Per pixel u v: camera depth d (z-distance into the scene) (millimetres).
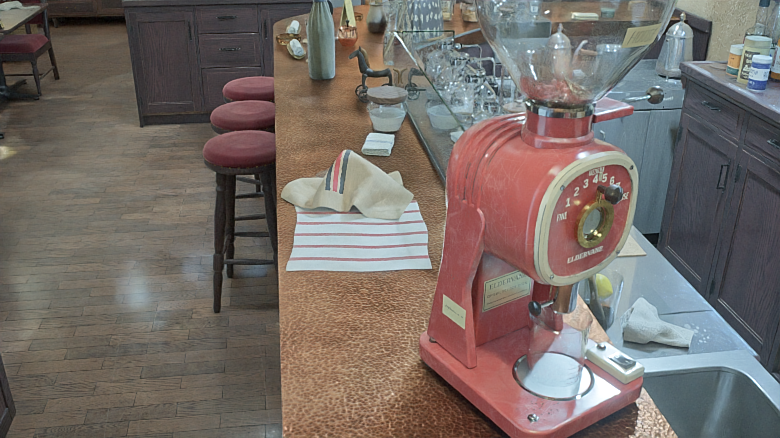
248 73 5124
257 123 3190
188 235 3728
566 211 872
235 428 2480
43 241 3654
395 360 1122
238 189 4242
